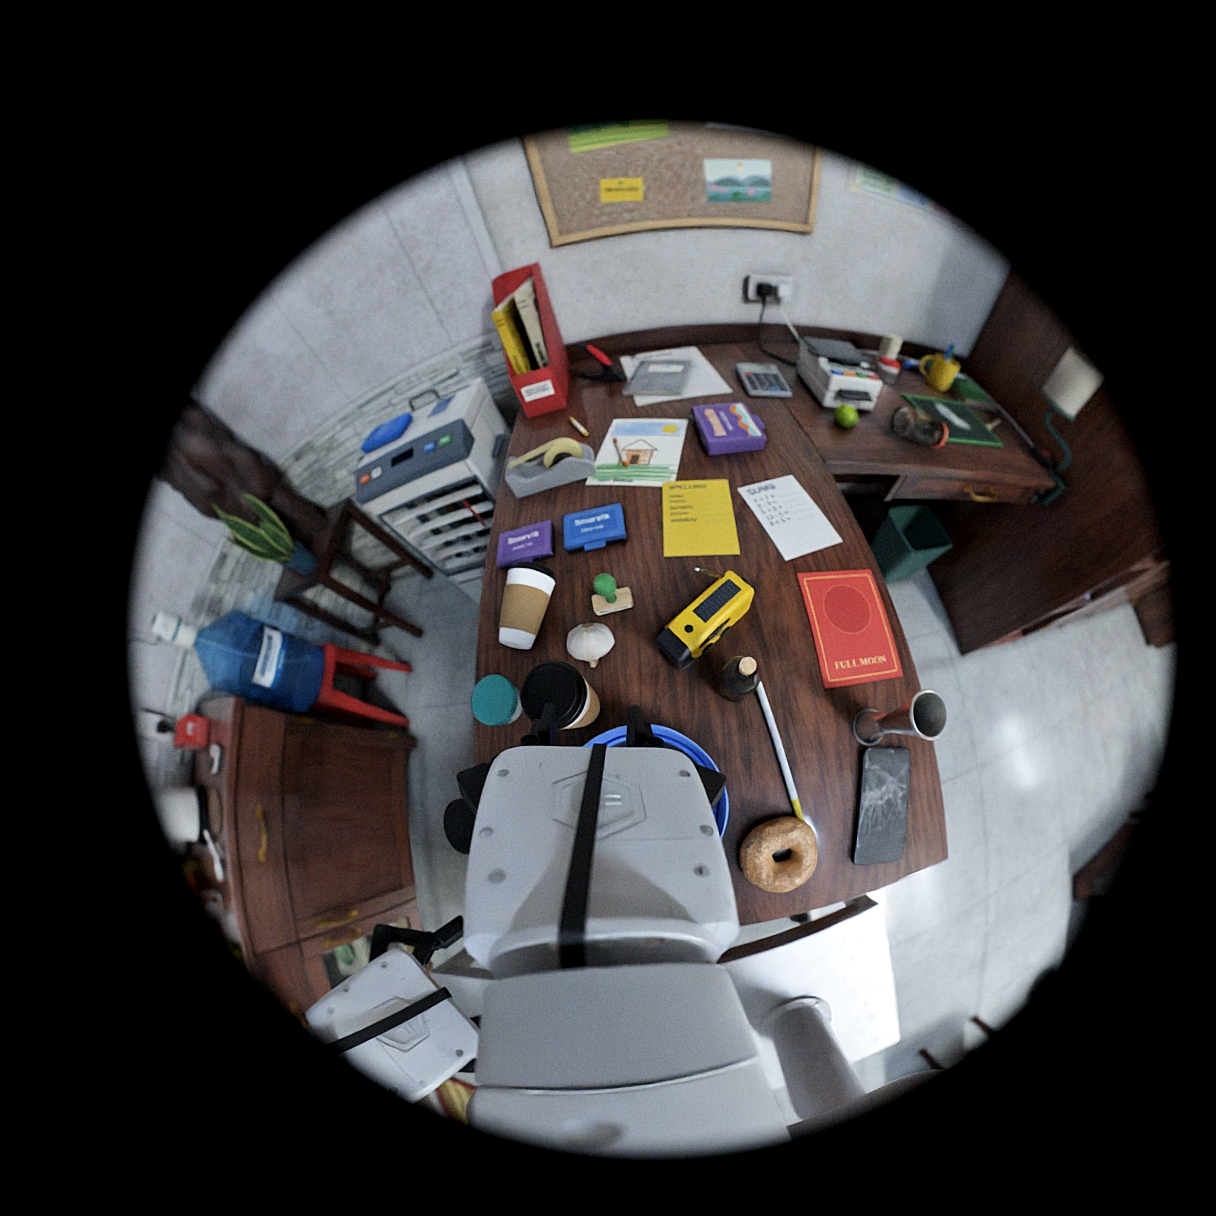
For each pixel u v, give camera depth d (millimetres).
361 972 103
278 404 470
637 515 475
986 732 908
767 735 351
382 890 719
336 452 727
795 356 639
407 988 111
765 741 349
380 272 316
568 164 219
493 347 615
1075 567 464
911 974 621
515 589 381
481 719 354
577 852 87
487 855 88
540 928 62
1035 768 799
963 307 425
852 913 361
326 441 672
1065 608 582
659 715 373
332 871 570
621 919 65
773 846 283
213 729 400
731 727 359
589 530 451
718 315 617
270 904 331
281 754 535
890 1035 233
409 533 786
